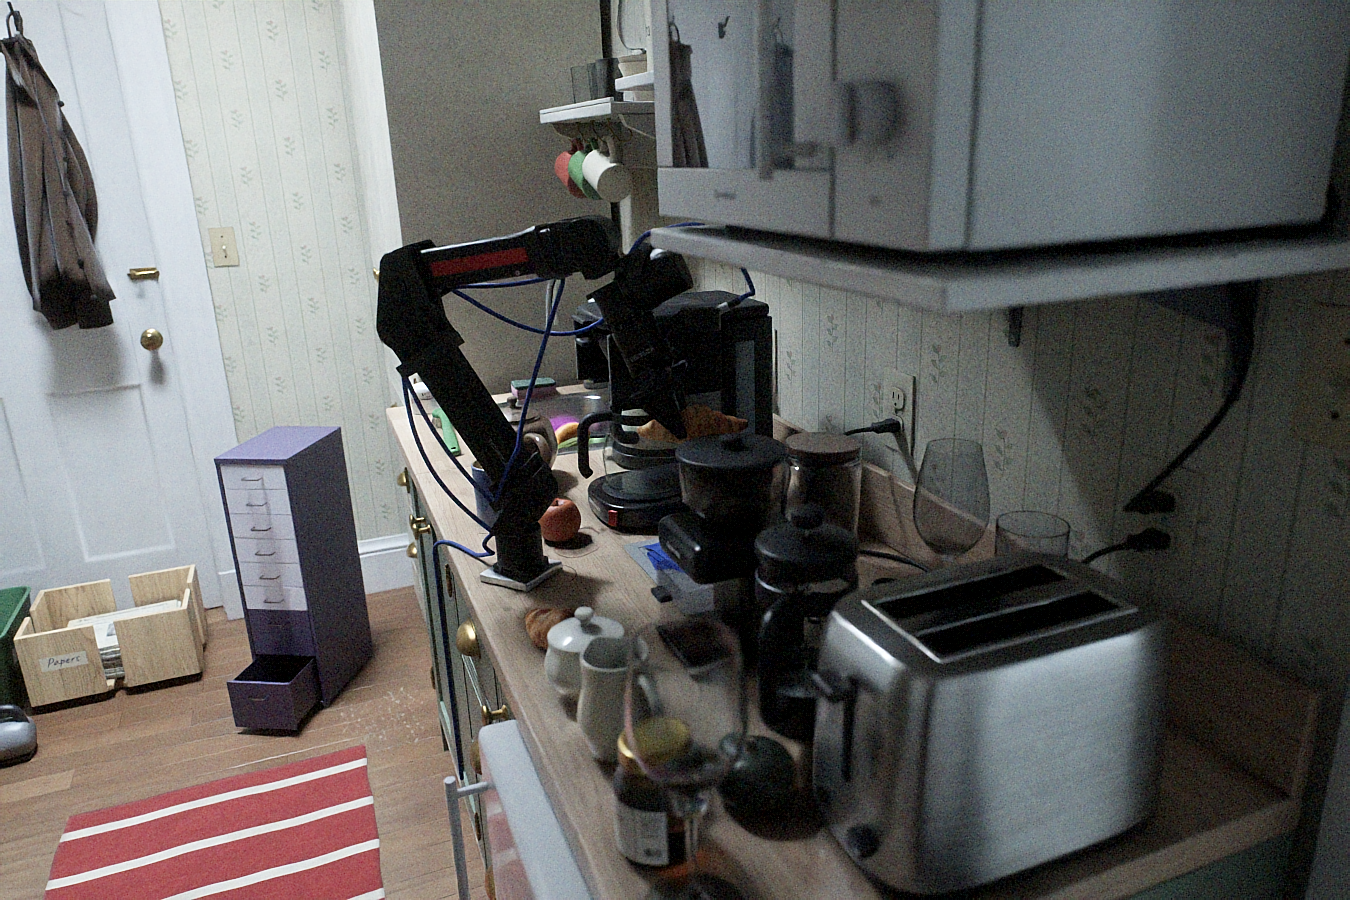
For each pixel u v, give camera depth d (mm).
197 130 2755
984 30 555
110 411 2949
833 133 597
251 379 2989
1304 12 645
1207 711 869
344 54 2847
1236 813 788
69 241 2648
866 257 692
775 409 1683
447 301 2197
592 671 850
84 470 2965
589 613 965
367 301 3059
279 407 3043
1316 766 820
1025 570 809
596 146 1944
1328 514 778
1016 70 570
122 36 2613
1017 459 1116
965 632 724
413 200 2110
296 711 2491
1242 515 851
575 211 2255
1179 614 932
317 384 3069
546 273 1125
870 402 1393
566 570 1287
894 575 1239
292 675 2729
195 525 3122
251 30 2740
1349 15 662
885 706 674
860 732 705
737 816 804
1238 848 789
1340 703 792
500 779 967
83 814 2215
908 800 674
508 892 993
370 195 2698
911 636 702
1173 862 758
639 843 738
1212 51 624
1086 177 612
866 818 712
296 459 2445
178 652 2725
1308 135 677
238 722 2498
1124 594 756
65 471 2940
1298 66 656
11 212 2718
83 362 2877
